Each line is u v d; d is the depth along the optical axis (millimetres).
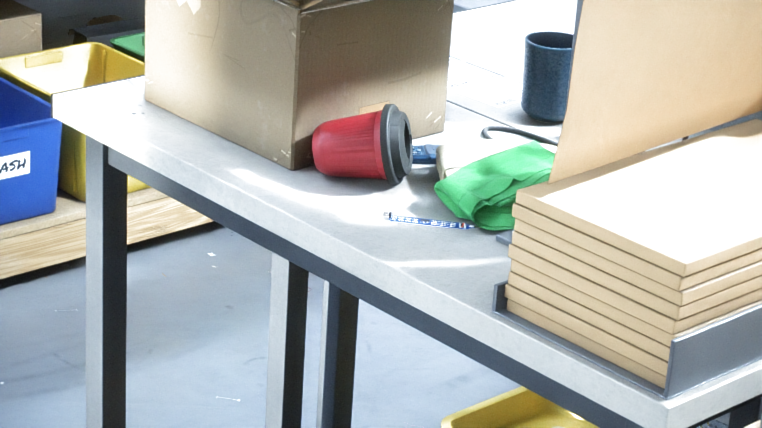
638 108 1766
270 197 2050
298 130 2113
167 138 2204
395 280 1893
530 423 2996
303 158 2133
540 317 1773
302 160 2133
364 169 2080
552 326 1763
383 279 1908
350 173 2093
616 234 1673
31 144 3743
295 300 2653
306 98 2105
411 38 2190
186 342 3685
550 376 1750
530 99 2324
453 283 1865
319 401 2810
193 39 2217
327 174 2107
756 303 1722
